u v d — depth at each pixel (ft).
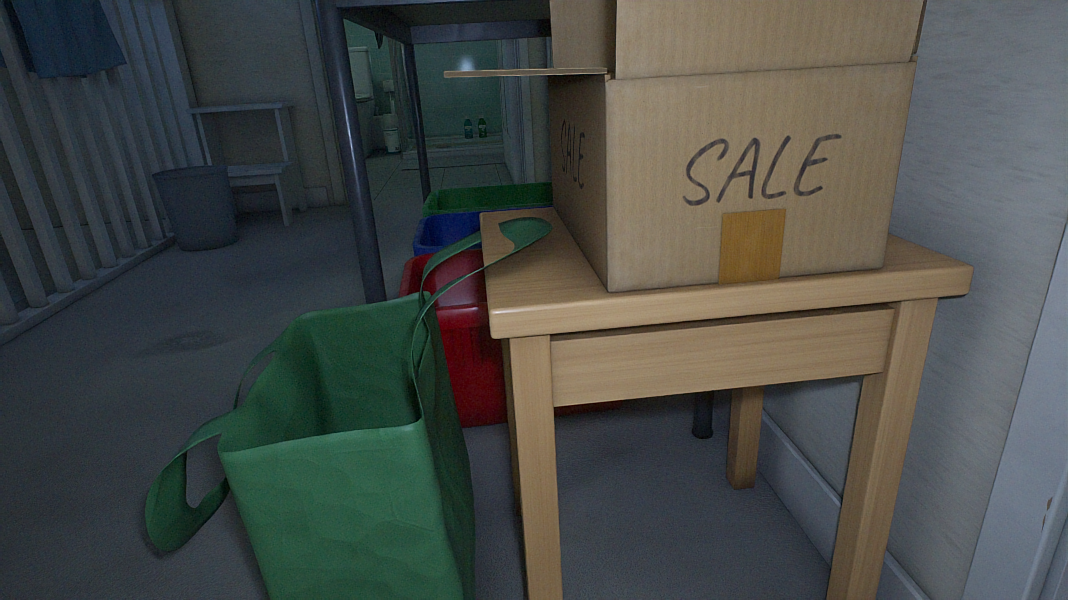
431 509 1.666
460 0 2.370
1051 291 1.342
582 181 1.674
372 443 1.573
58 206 5.987
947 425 1.749
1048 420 1.378
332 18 2.334
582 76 1.532
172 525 1.874
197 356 4.584
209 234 7.463
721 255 1.458
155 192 9.313
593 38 2.165
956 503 1.741
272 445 1.552
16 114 8.720
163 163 9.175
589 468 3.063
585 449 3.215
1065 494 1.369
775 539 2.549
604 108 1.319
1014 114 1.444
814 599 2.261
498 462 3.150
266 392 1.996
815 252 1.486
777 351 1.620
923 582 1.911
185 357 4.579
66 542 2.766
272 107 8.424
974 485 1.669
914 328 1.614
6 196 5.235
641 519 2.703
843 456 2.293
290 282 6.135
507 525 2.714
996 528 1.551
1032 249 1.429
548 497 1.685
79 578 2.557
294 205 9.574
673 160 1.364
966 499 1.702
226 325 5.139
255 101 9.001
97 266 9.585
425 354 1.985
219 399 3.941
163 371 4.374
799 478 2.568
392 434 1.559
